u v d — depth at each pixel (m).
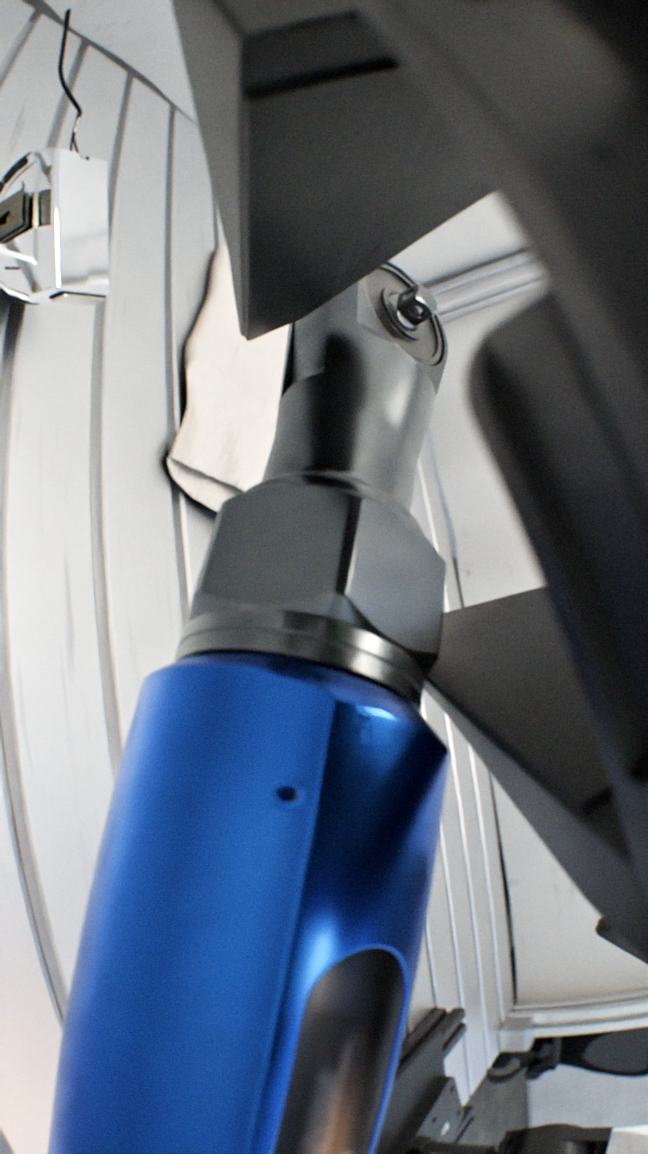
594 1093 2.708
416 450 0.110
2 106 0.277
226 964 0.053
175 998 0.051
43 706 0.249
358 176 0.065
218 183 0.066
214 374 0.407
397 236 0.089
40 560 0.268
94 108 0.362
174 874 0.059
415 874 0.066
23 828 0.223
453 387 0.853
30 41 0.301
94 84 0.366
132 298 0.367
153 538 0.339
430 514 0.760
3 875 0.202
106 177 0.257
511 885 0.704
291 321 0.111
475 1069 0.504
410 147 0.062
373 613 0.081
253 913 0.056
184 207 0.446
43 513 0.275
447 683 0.088
